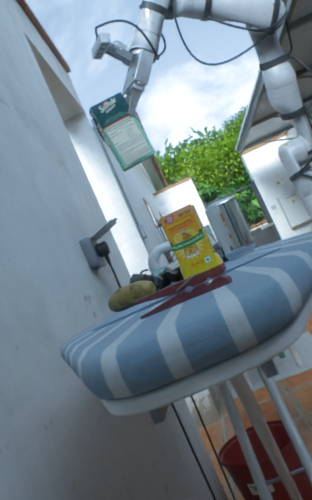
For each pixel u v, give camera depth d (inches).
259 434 28.43
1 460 18.47
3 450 18.89
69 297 36.24
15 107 46.45
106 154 115.30
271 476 54.85
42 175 44.91
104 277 51.76
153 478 36.77
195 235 25.13
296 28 137.65
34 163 43.97
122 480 30.14
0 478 17.90
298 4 127.29
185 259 25.33
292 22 136.41
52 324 30.23
